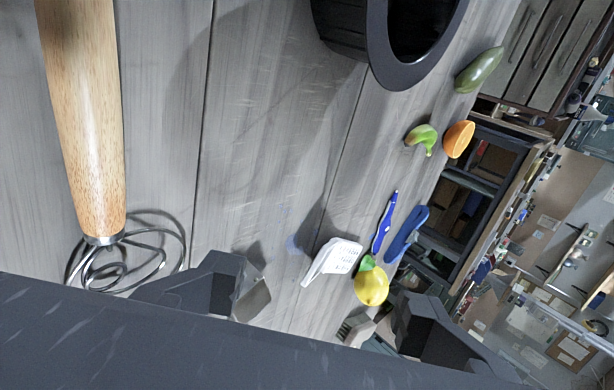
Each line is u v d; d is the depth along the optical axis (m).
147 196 0.219
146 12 0.168
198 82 0.207
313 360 0.073
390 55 0.230
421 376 0.074
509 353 3.717
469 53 0.499
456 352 0.103
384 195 0.525
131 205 0.213
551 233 3.241
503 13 0.524
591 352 3.184
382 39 0.215
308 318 0.540
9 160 0.156
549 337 3.361
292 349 0.074
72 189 0.165
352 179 0.419
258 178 0.290
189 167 0.232
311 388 0.066
